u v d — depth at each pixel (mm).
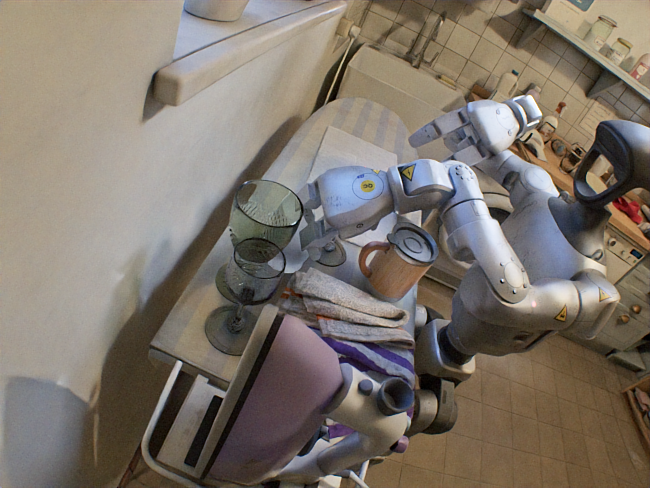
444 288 2099
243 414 236
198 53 358
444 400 713
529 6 1561
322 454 356
